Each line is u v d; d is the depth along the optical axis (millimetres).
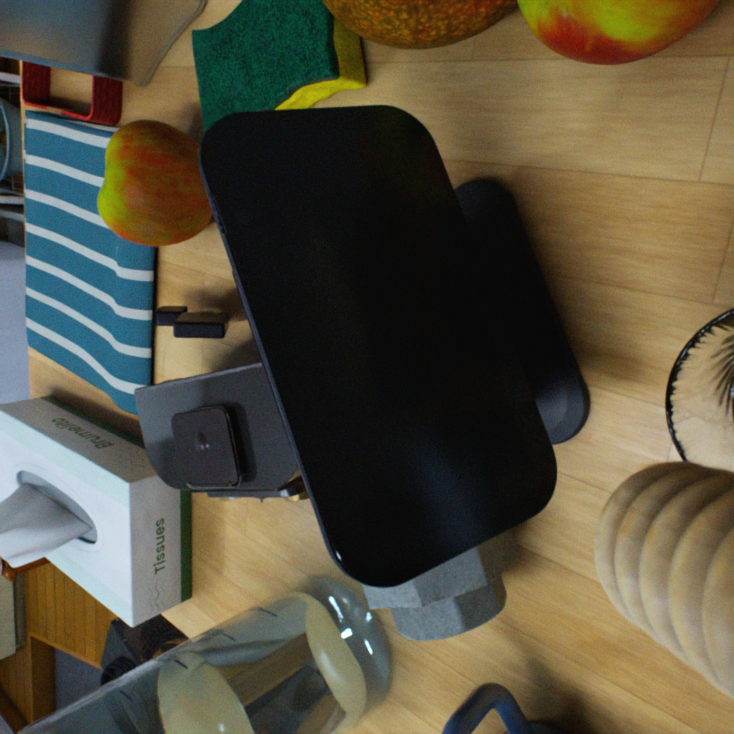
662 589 61
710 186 237
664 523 62
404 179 214
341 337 188
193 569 496
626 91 250
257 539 440
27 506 527
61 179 533
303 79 321
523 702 320
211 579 482
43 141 542
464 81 294
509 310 287
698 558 56
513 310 287
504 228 286
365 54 326
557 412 282
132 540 449
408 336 198
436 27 253
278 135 196
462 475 194
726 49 227
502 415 207
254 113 195
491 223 289
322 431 178
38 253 576
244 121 192
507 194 286
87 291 532
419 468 188
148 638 1542
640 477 74
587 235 268
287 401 175
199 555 488
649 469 74
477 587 262
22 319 1758
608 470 276
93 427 537
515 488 202
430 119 308
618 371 267
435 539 184
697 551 56
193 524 487
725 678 51
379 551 176
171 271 460
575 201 269
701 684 264
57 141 526
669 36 205
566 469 288
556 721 310
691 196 241
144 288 468
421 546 182
